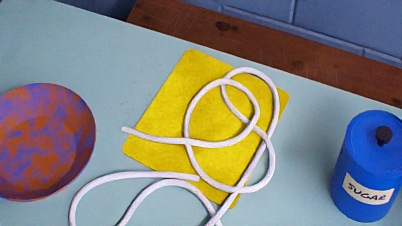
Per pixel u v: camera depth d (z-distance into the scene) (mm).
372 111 832
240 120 968
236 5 1597
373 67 1439
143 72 1024
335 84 1408
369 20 1468
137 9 1534
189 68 1026
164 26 1502
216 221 858
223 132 955
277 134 958
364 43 1526
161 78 1018
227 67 1029
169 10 1533
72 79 1014
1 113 941
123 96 995
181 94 995
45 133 947
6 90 999
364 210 845
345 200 854
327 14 1505
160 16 1521
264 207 886
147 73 1023
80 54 1045
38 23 1085
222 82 990
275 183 908
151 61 1038
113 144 943
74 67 1028
